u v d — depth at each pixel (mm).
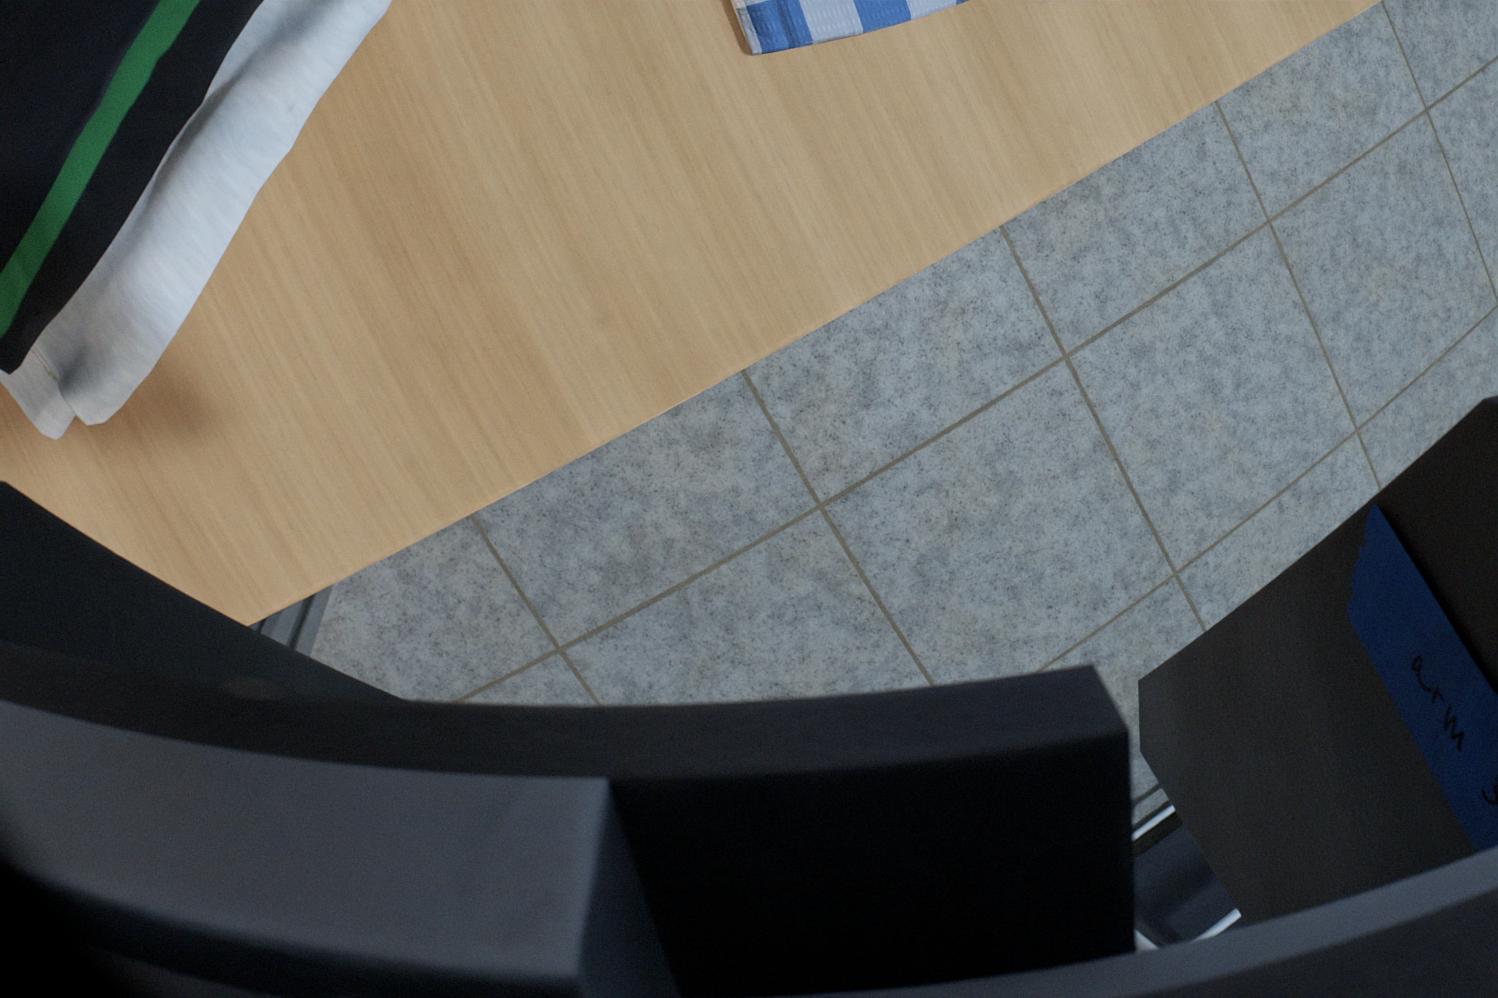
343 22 246
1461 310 1641
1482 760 53
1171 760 112
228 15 234
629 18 307
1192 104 384
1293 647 80
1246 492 1438
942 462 1267
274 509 245
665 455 1134
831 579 1192
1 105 196
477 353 278
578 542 1079
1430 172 1639
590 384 290
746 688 1130
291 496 248
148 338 212
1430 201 1633
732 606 1139
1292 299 1502
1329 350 1521
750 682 1133
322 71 243
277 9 252
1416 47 1654
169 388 236
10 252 197
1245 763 90
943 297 1292
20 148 197
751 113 320
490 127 287
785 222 320
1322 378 1511
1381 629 65
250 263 252
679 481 1136
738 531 1156
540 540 1061
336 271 263
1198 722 103
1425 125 1645
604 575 1085
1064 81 364
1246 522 1434
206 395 241
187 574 229
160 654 51
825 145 328
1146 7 380
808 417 1207
